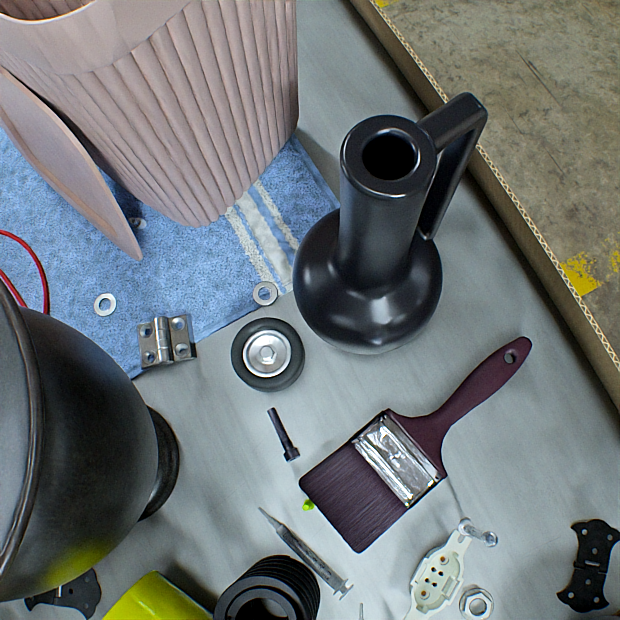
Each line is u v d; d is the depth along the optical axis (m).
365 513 0.445
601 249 1.413
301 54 0.596
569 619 0.426
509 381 0.486
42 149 0.473
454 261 0.519
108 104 0.309
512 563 0.443
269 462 0.477
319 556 0.453
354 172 0.269
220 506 0.469
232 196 0.501
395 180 0.269
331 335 0.436
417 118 0.565
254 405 0.492
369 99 0.574
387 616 0.436
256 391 0.495
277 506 0.467
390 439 0.461
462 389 0.472
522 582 0.438
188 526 0.465
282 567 0.409
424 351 0.497
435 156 0.271
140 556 0.459
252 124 0.443
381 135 0.277
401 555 0.450
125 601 0.370
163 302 0.519
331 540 0.456
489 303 0.506
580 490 0.456
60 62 0.265
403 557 0.449
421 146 0.272
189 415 0.492
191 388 0.499
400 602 0.439
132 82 0.298
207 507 0.469
